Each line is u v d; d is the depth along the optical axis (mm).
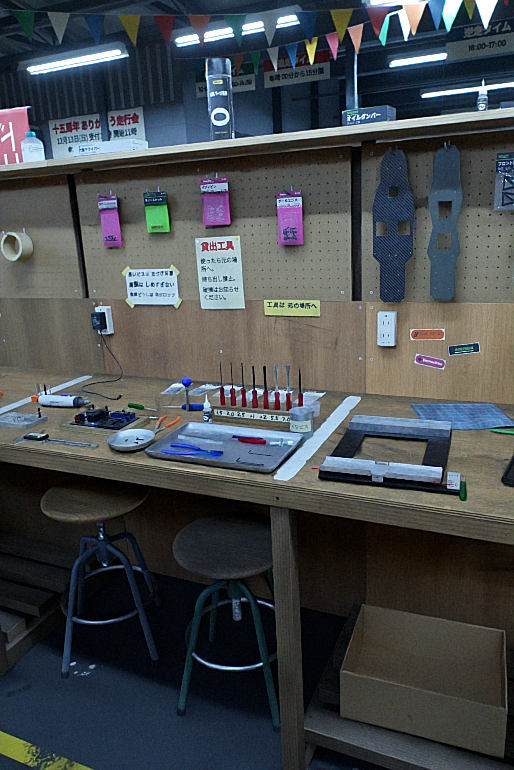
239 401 1651
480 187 1409
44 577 2021
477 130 1430
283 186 1623
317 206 1581
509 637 1685
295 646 1237
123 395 1766
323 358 1690
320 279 1633
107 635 1869
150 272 1846
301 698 1299
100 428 1439
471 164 1404
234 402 1475
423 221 1482
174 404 1654
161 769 1402
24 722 1555
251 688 1629
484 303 1475
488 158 1386
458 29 5846
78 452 1339
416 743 1321
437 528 1022
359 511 1075
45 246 1993
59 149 8138
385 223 1521
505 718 1245
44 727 1536
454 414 1454
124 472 1284
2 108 8368
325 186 1558
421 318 1547
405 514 1039
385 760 1303
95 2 6234
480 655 1506
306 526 1865
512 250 1417
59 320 2054
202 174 1712
